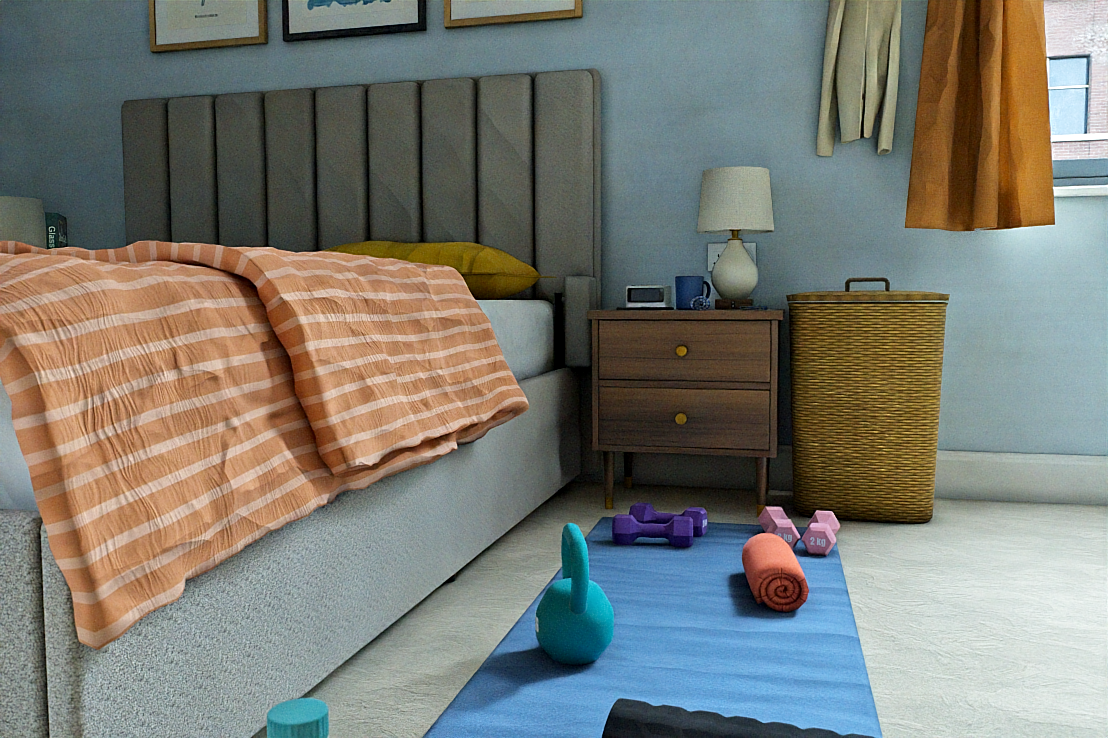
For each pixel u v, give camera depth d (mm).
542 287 2864
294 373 1200
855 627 1642
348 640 1395
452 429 1562
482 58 3004
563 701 1338
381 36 3087
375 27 3064
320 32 3115
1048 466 2646
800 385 2451
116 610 844
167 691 991
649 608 1741
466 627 1660
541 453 2447
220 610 1081
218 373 1058
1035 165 2467
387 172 2968
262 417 1150
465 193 2907
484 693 1367
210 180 3139
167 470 936
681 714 995
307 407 1204
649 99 2877
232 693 1107
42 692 880
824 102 2701
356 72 3118
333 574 1347
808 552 2123
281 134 3053
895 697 1361
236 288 1182
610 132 2915
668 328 2487
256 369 1142
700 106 2839
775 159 2794
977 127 2507
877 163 2722
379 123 2963
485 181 2887
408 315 1545
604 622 1465
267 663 1180
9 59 3468
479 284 2419
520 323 2434
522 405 1875
